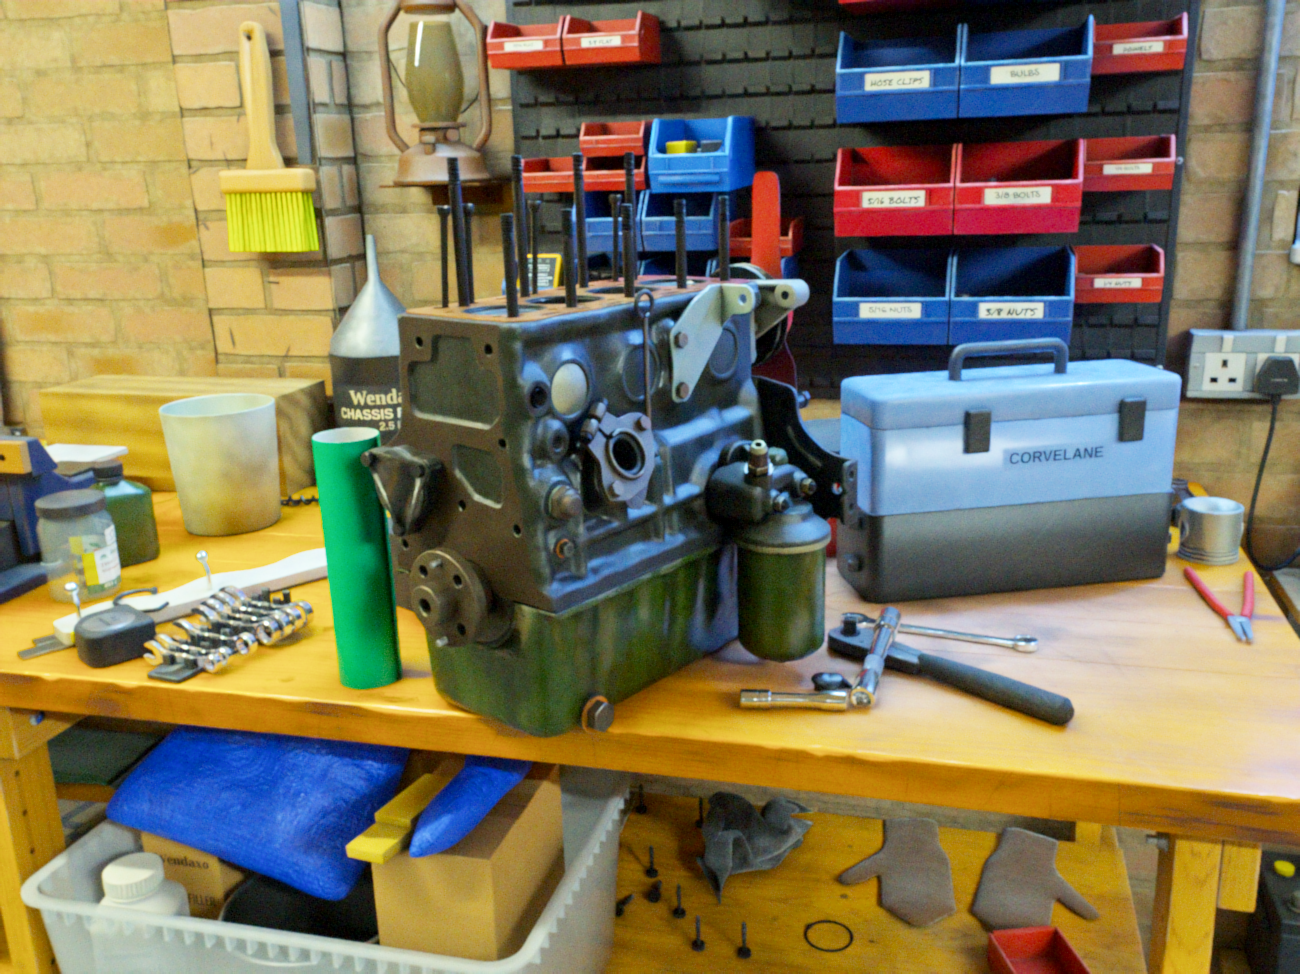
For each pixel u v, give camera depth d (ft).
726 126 5.505
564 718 3.183
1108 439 4.087
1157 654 3.651
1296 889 5.521
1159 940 3.327
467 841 3.871
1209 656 3.627
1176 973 3.240
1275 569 5.347
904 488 4.007
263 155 5.688
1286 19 4.876
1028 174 5.224
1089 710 3.308
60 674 3.776
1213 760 3.027
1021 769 3.010
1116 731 3.187
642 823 5.949
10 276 6.862
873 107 4.773
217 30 5.726
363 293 5.727
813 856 5.628
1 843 4.297
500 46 5.313
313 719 3.553
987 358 5.519
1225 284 5.200
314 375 6.110
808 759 3.154
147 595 4.444
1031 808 3.025
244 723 3.626
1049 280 5.321
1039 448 4.052
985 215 4.765
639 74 5.580
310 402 5.849
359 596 3.501
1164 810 2.935
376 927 4.765
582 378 3.071
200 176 5.965
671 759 3.265
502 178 5.926
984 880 5.377
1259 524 5.443
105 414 5.811
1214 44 4.964
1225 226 5.137
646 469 3.178
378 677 3.584
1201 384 5.211
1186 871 3.152
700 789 6.608
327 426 6.017
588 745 3.324
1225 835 2.912
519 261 3.346
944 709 3.337
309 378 6.122
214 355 6.247
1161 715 3.269
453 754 4.437
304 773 4.342
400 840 3.817
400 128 5.997
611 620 3.244
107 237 6.623
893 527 4.028
